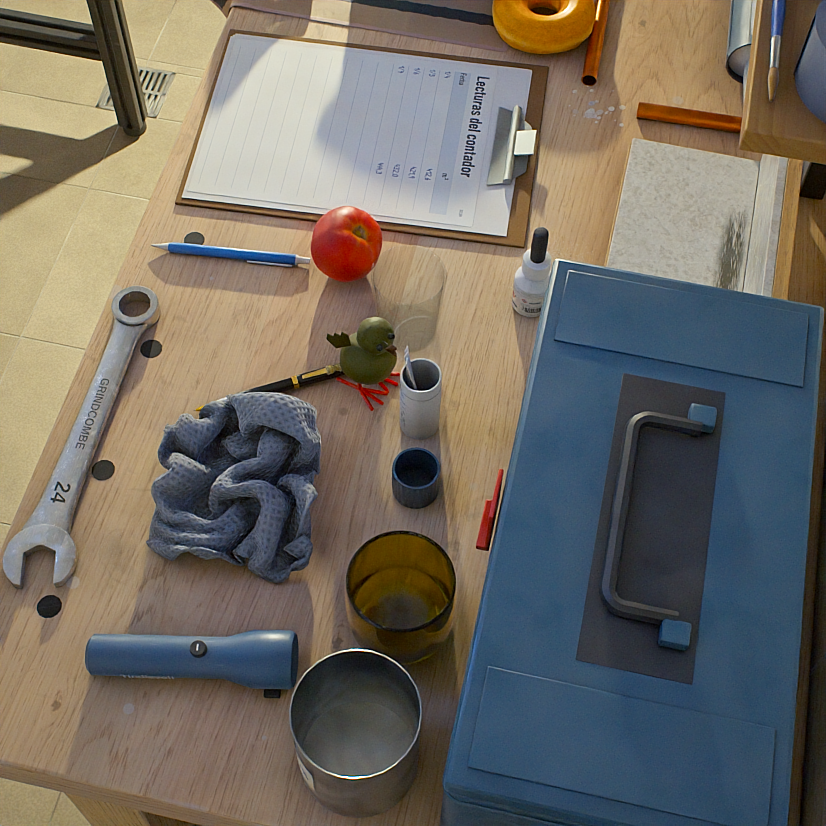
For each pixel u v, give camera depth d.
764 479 0.859
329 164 1.192
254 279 1.128
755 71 0.862
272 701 0.933
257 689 0.938
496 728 0.768
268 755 0.913
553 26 1.243
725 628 0.804
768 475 0.860
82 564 0.987
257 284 1.126
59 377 2.115
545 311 0.928
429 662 0.950
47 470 1.028
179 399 1.064
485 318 1.110
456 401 1.066
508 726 0.769
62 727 0.921
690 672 0.789
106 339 1.094
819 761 0.886
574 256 1.146
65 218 2.286
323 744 0.915
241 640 0.917
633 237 1.132
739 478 0.859
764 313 0.927
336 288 1.124
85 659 0.923
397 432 1.050
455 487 1.025
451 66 1.259
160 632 0.959
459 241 1.153
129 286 1.123
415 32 1.287
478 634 0.801
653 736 0.767
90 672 0.925
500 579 0.819
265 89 1.240
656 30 1.294
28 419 2.073
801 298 1.125
